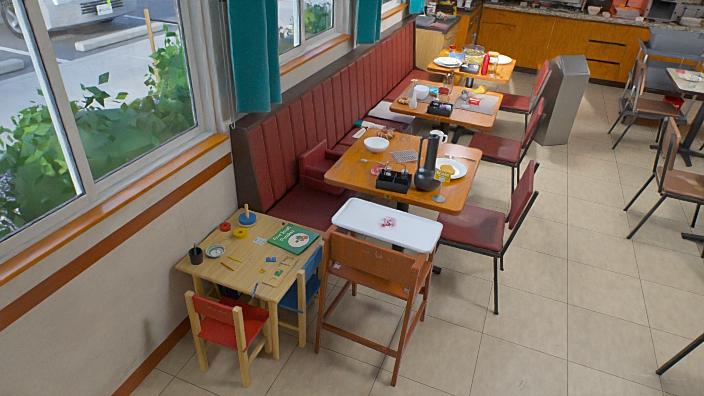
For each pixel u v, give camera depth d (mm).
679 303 2852
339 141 3692
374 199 3673
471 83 4529
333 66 3289
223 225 2424
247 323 2176
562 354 2469
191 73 2118
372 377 2285
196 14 1998
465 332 2562
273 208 2698
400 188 2331
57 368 1708
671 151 3064
